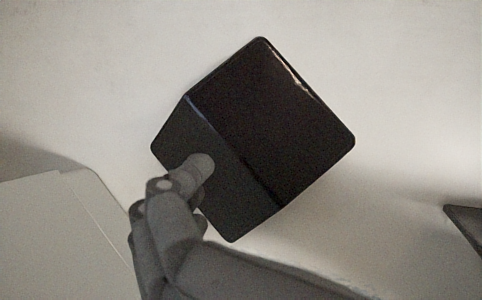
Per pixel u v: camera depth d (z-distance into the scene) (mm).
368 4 230
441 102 224
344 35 237
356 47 236
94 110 306
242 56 248
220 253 103
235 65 247
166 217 118
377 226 248
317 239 262
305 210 262
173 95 281
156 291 116
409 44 226
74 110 312
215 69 247
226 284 96
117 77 294
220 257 101
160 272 122
